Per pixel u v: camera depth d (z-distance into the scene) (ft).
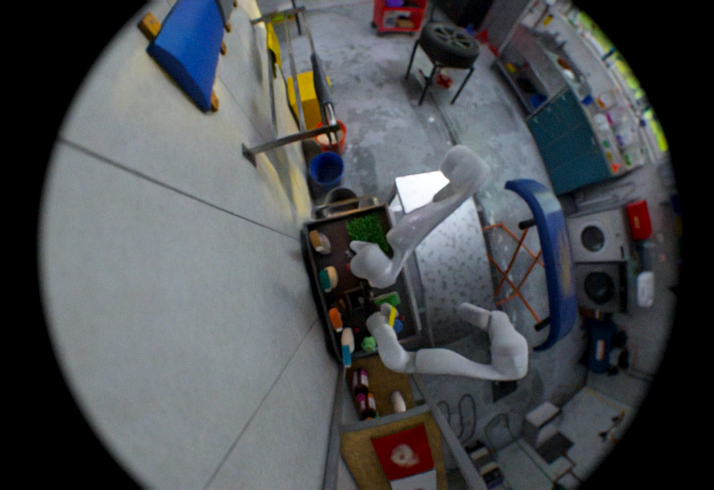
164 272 0.584
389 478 1.588
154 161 0.569
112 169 0.359
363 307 2.354
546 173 6.398
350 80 6.349
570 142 4.731
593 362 4.893
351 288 3.103
